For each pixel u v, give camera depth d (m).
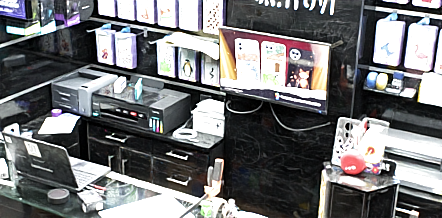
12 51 3.491
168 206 2.600
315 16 3.027
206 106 3.531
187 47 3.493
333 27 3.001
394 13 3.043
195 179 3.509
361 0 2.898
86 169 2.835
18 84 3.578
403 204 3.030
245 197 3.556
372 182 2.007
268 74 3.150
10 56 3.486
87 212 2.539
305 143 3.267
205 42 3.560
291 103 3.152
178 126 3.628
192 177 3.515
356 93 3.107
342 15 2.962
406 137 3.084
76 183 2.646
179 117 3.617
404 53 3.095
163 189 2.725
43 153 2.625
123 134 3.659
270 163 3.407
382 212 2.030
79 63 3.979
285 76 3.108
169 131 3.564
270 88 3.177
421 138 3.077
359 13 2.921
